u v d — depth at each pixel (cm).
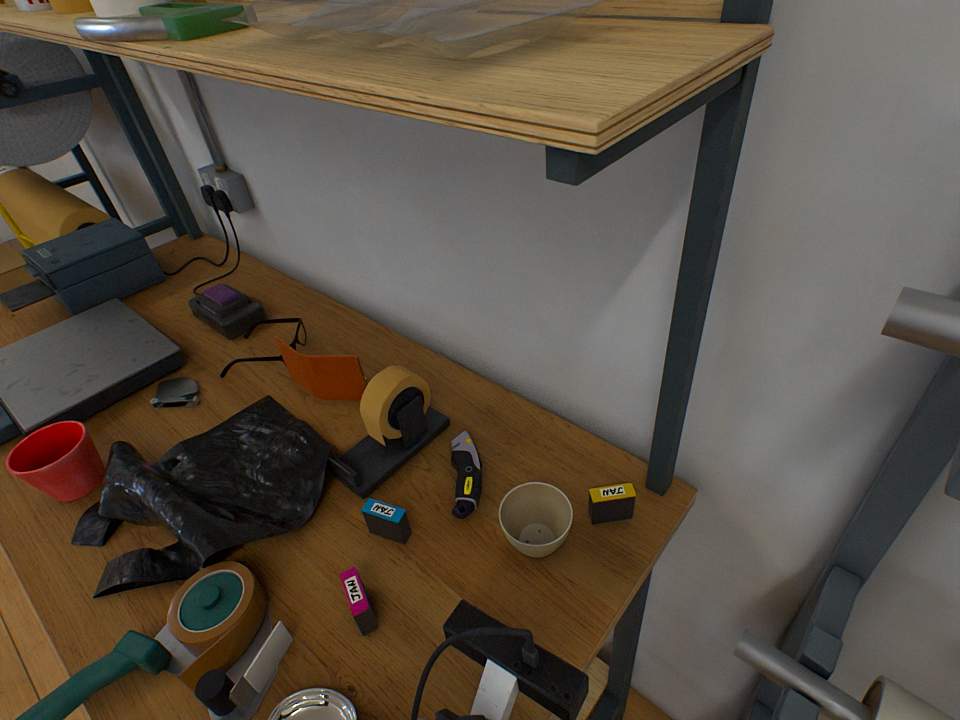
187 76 124.0
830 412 65.0
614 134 30.4
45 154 147.4
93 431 103.7
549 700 42.1
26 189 174.2
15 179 181.5
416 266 106.0
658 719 138.0
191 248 159.9
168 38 60.0
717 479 83.0
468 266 95.3
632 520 80.1
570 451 90.9
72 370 110.2
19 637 167.9
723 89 44.3
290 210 128.2
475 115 33.8
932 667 75.4
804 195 54.4
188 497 81.0
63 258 130.2
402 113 38.0
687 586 103.2
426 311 112.4
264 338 122.5
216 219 162.1
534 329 92.6
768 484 77.0
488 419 97.9
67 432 93.0
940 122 45.1
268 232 142.9
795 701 56.1
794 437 70.1
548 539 78.3
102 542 83.8
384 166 96.0
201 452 96.1
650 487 83.4
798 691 57.3
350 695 65.3
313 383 103.1
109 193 223.9
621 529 79.1
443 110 35.3
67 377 108.5
